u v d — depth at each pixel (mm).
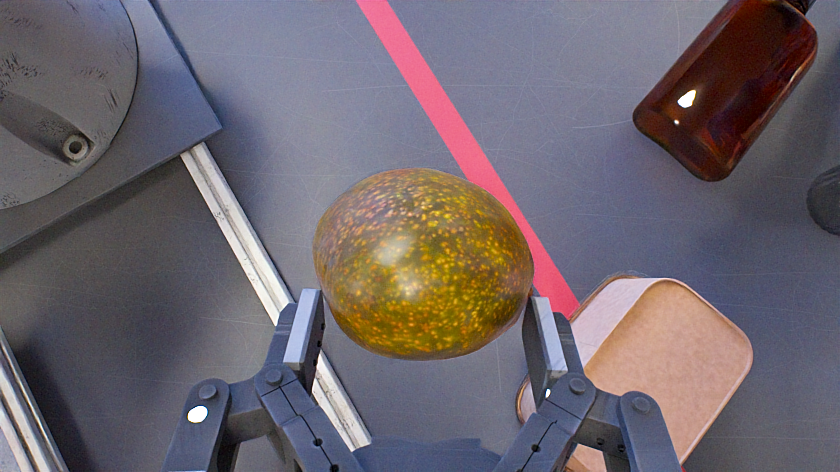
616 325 389
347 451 143
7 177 419
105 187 454
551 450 146
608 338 392
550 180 492
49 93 400
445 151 494
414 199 177
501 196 488
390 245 169
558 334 194
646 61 514
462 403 455
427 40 513
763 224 489
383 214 174
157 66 475
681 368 389
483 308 180
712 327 395
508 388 458
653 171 495
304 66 506
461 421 453
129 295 465
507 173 492
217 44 508
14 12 365
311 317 190
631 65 513
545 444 148
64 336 458
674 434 381
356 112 499
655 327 394
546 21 519
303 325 187
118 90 451
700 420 383
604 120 503
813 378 465
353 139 494
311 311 193
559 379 172
